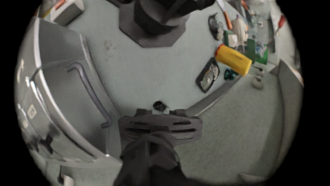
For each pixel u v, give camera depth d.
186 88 0.320
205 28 0.254
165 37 0.209
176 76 0.282
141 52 0.211
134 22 0.164
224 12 0.241
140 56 0.214
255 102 0.234
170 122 0.124
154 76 0.251
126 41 0.185
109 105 0.192
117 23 0.156
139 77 0.235
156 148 0.063
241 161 0.092
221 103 0.341
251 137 0.132
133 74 0.225
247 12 0.316
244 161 0.084
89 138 0.069
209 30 0.264
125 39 0.182
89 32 0.133
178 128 0.123
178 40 0.236
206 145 0.205
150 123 0.125
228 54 0.254
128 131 0.126
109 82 0.206
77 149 0.052
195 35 0.250
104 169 0.166
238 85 0.402
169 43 0.220
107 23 0.145
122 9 0.136
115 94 0.224
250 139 0.129
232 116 0.254
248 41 0.199
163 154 0.057
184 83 0.307
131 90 0.239
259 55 0.170
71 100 0.064
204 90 0.337
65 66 0.061
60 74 0.050
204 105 0.351
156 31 0.176
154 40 0.202
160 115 0.125
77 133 0.053
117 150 0.117
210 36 0.277
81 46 0.109
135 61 0.214
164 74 0.262
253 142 0.112
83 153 0.058
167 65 0.254
